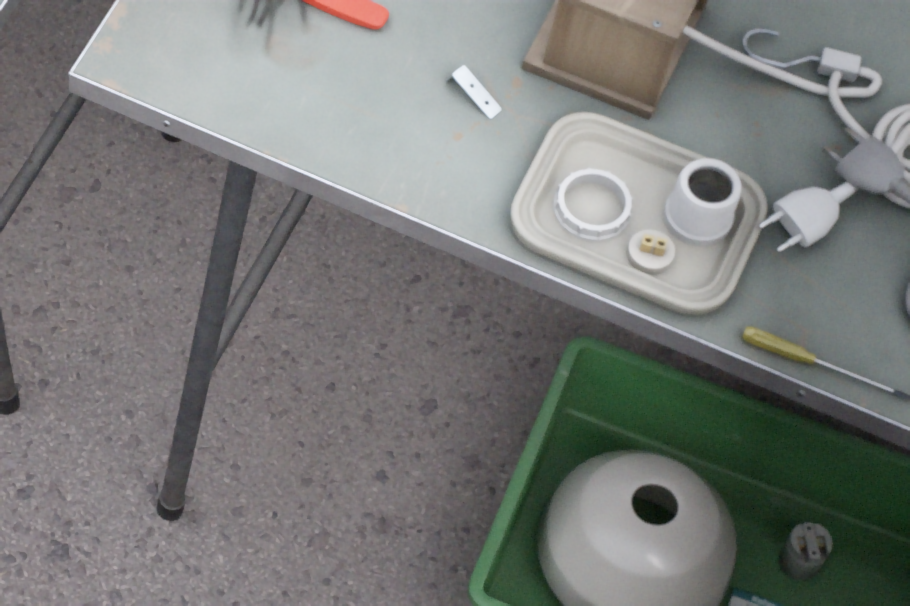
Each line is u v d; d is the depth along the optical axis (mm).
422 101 1607
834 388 1498
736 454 2276
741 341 1514
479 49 1630
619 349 2236
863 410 1491
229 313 2067
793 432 2207
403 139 1591
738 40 1635
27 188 2143
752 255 1547
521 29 1638
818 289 1534
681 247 1547
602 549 2138
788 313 1525
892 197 1564
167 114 1601
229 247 1827
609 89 1601
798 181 1577
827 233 1556
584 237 1547
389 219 1573
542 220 1557
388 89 1612
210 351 1977
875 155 1551
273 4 1648
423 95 1610
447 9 1647
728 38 1636
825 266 1543
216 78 1615
